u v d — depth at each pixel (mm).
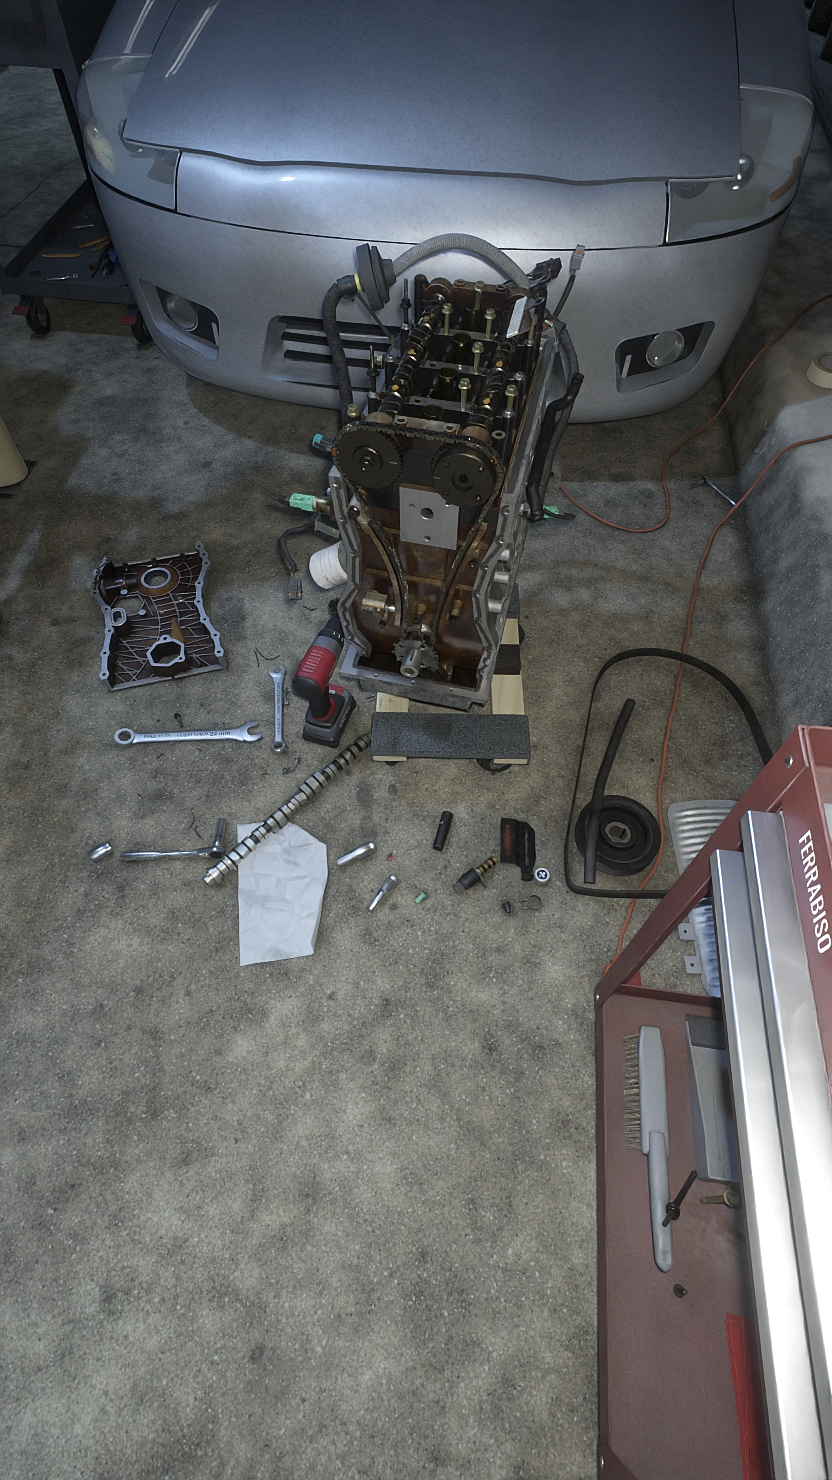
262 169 1546
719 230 1564
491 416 1007
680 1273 940
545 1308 1029
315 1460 945
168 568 1834
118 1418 966
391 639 1327
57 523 1933
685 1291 905
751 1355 891
